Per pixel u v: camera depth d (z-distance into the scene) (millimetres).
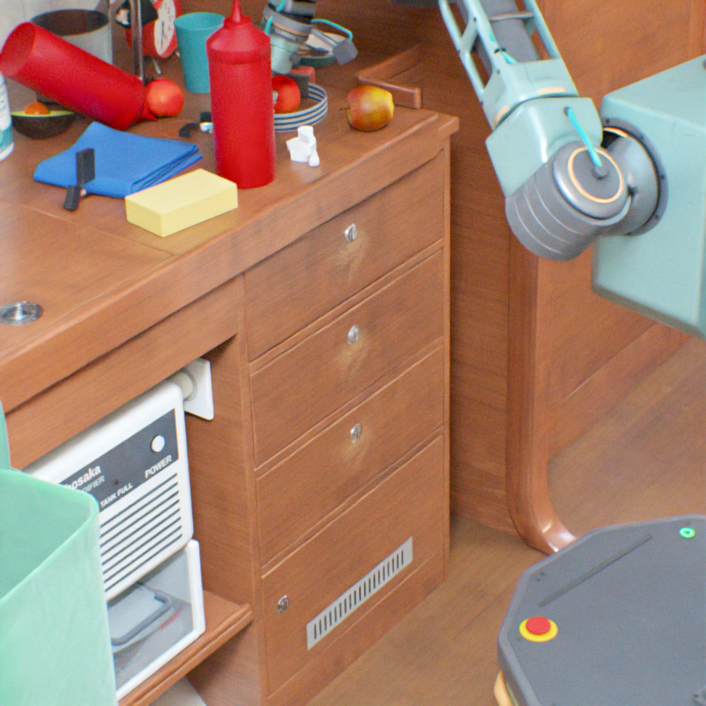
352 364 2474
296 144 2398
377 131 2464
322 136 2454
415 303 2566
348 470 2542
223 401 2308
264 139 2286
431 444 2719
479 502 2997
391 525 2686
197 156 2392
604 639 2334
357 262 2414
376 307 2484
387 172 2390
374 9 2705
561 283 3025
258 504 2381
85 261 2140
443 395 2710
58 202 2288
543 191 1856
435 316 2622
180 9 2703
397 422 2617
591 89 2922
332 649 2645
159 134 2475
